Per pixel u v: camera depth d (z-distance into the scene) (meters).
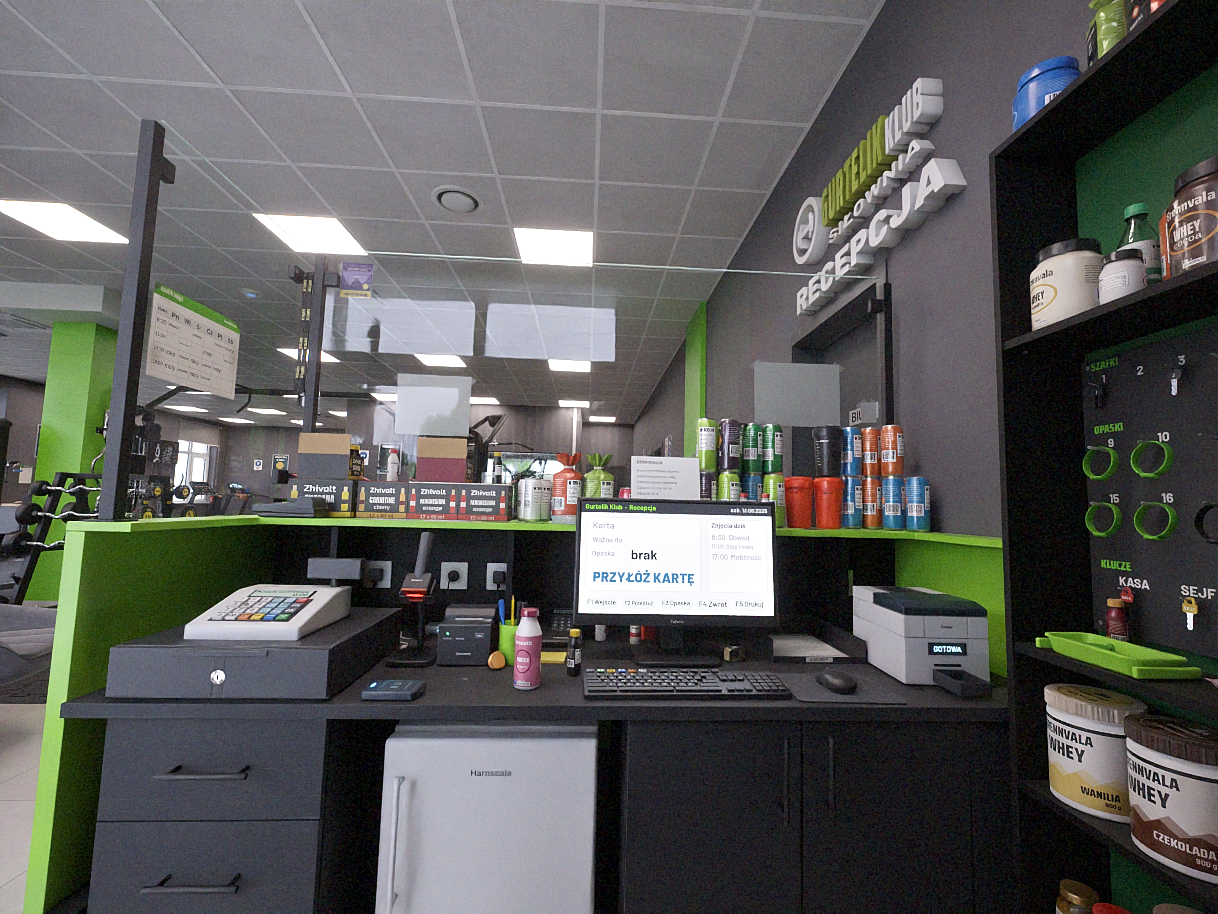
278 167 3.255
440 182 3.366
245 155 3.148
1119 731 0.961
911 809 1.138
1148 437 1.029
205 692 1.047
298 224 3.924
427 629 1.624
